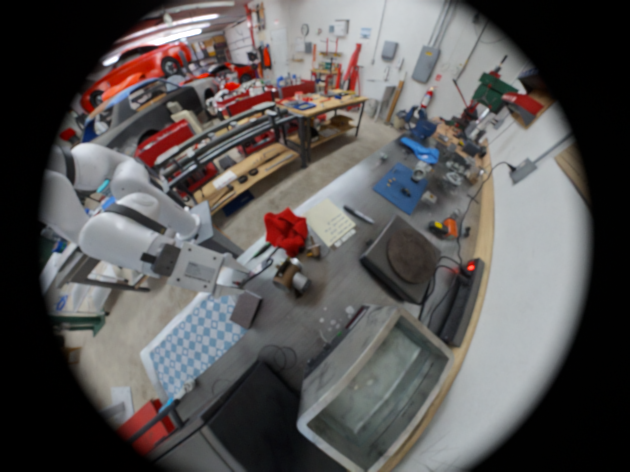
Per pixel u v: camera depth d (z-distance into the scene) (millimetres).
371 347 182
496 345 191
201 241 457
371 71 2284
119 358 762
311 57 2766
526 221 279
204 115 3439
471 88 1338
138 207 161
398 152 736
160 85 2602
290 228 480
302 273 428
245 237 1462
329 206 537
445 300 381
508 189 431
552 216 190
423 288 346
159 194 310
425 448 137
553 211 190
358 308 383
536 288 172
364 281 418
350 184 593
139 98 2389
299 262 402
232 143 1046
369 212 529
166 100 1656
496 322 227
